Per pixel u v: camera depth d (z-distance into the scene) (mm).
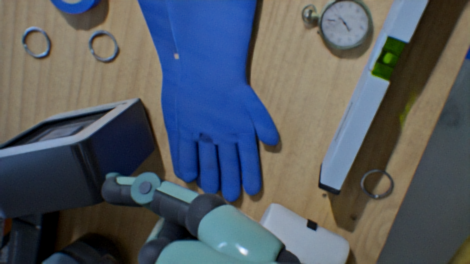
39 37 591
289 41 540
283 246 191
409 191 1370
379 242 597
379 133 555
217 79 552
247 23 529
